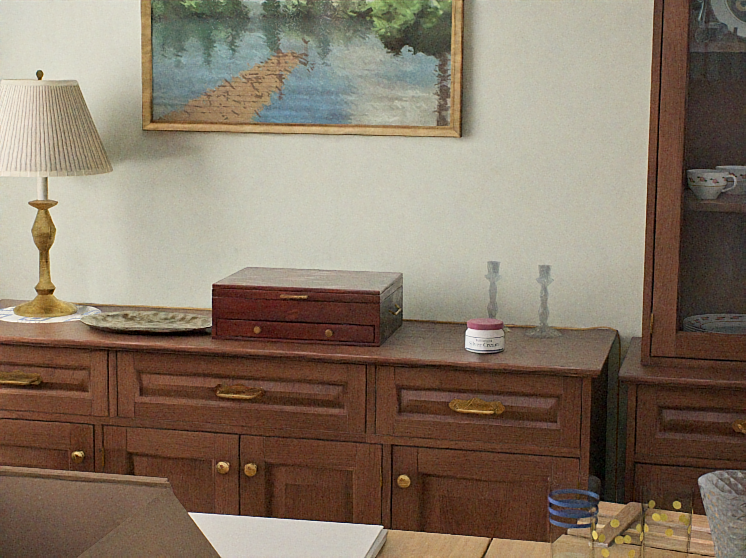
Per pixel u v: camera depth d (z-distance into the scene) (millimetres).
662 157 3176
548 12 3533
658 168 3181
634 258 3568
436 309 3696
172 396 3367
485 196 3629
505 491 3218
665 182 3182
